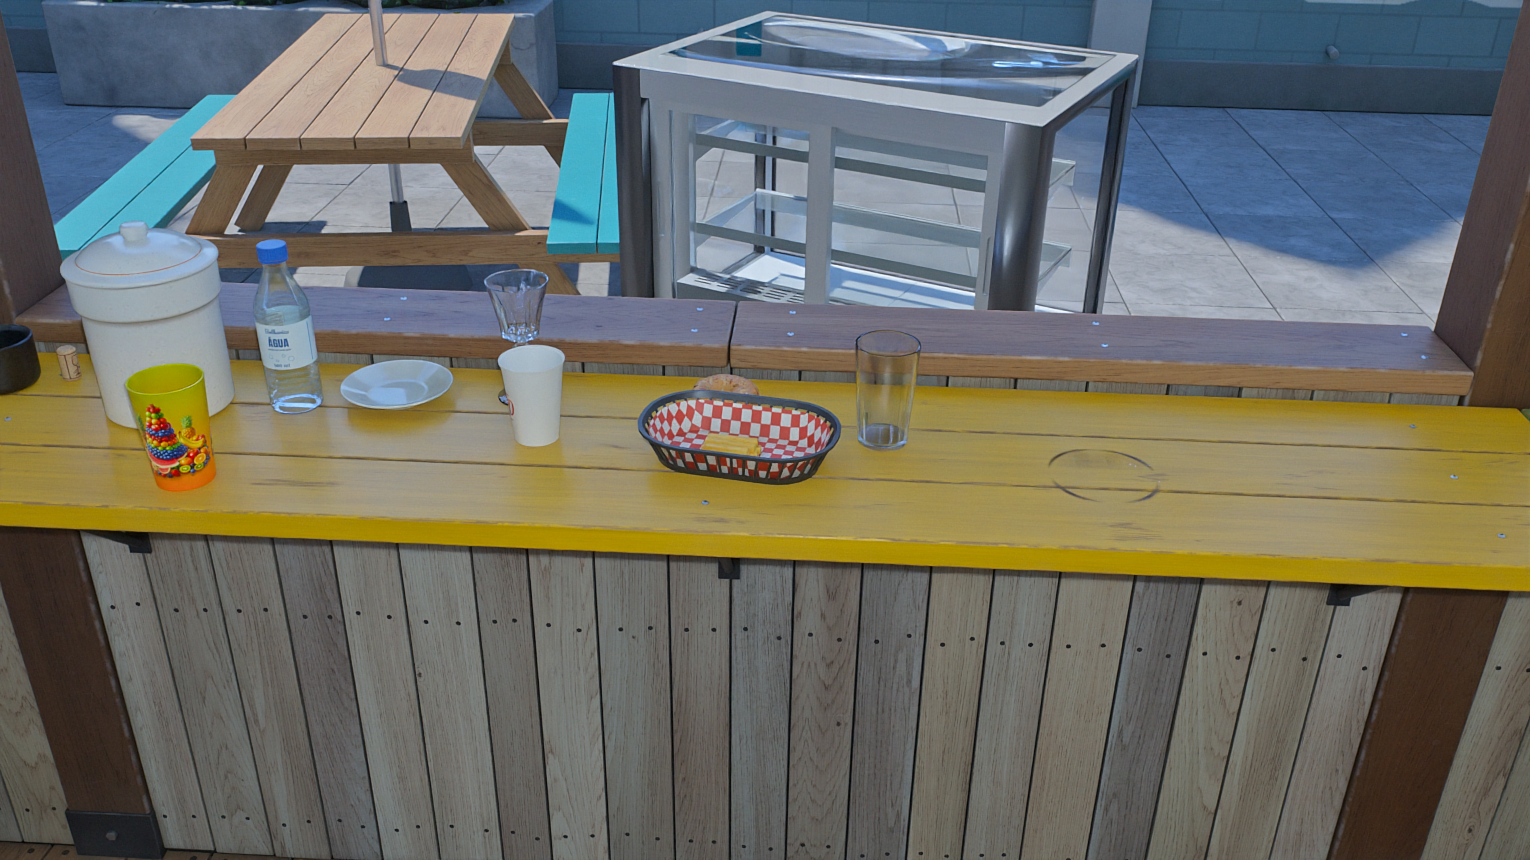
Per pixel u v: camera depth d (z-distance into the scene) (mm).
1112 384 1775
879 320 1838
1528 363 1717
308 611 2021
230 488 1505
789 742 2105
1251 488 1544
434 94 3903
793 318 1839
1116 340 1791
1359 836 2104
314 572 1987
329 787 2187
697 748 2106
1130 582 1920
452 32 4688
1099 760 2076
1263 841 2134
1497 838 2107
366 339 1780
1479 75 6837
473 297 1887
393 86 3980
